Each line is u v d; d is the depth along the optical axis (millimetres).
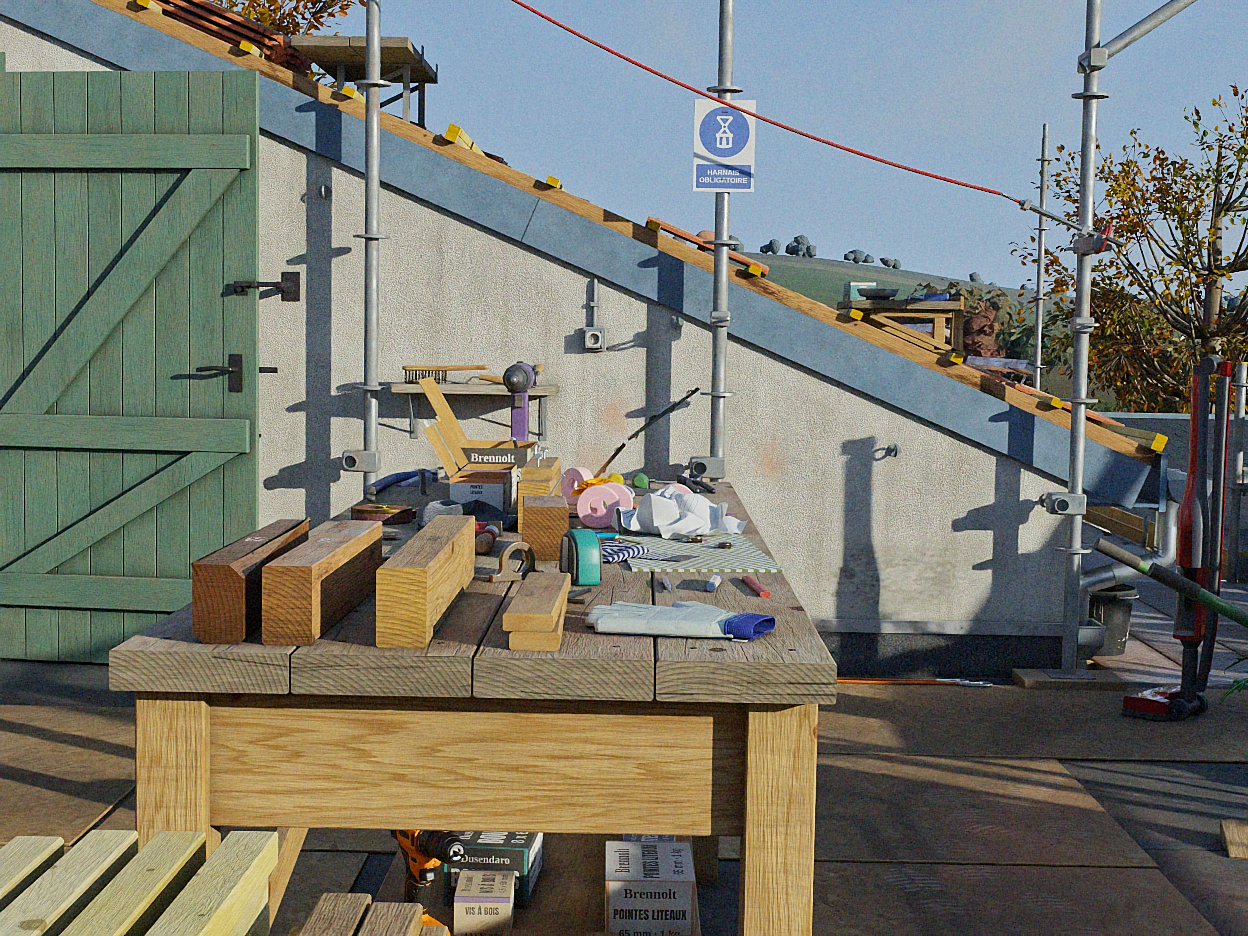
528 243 5919
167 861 1343
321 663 1704
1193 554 5342
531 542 2416
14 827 4020
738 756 1766
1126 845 4033
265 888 1399
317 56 6272
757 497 6003
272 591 1740
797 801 1746
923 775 4644
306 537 2142
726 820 1771
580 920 2825
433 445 2951
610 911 2713
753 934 1757
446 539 1977
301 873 3719
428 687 1705
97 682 5699
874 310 6067
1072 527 5849
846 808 4306
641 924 2715
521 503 2735
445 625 1879
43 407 5886
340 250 5950
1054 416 6006
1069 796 4457
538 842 3008
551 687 1704
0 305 5908
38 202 5860
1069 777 4650
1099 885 3734
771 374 5969
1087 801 4412
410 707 1765
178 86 5757
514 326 5965
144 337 5840
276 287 5768
